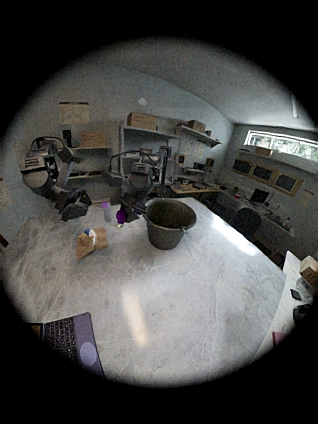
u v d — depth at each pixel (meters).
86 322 0.231
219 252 0.623
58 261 0.397
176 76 0.905
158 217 0.720
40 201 1.113
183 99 1.311
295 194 1.261
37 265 0.336
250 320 0.273
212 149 2.221
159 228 0.466
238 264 0.544
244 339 0.214
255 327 0.243
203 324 0.285
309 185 1.011
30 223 0.533
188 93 1.264
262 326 0.239
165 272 0.480
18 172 0.678
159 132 1.164
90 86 0.754
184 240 0.688
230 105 1.295
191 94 1.289
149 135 1.426
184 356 0.192
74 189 0.245
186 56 0.547
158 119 1.398
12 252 0.318
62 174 0.205
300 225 1.220
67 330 0.188
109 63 0.645
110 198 1.849
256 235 1.872
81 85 0.698
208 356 0.186
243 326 0.258
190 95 1.296
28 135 0.696
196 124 1.473
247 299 0.358
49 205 1.325
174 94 1.215
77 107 0.843
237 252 0.630
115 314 0.289
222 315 0.310
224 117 1.798
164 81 1.037
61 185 0.214
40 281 0.287
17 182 0.675
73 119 0.906
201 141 1.969
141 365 0.162
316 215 0.947
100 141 1.096
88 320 0.239
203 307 0.344
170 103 1.294
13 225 0.602
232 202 2.689
